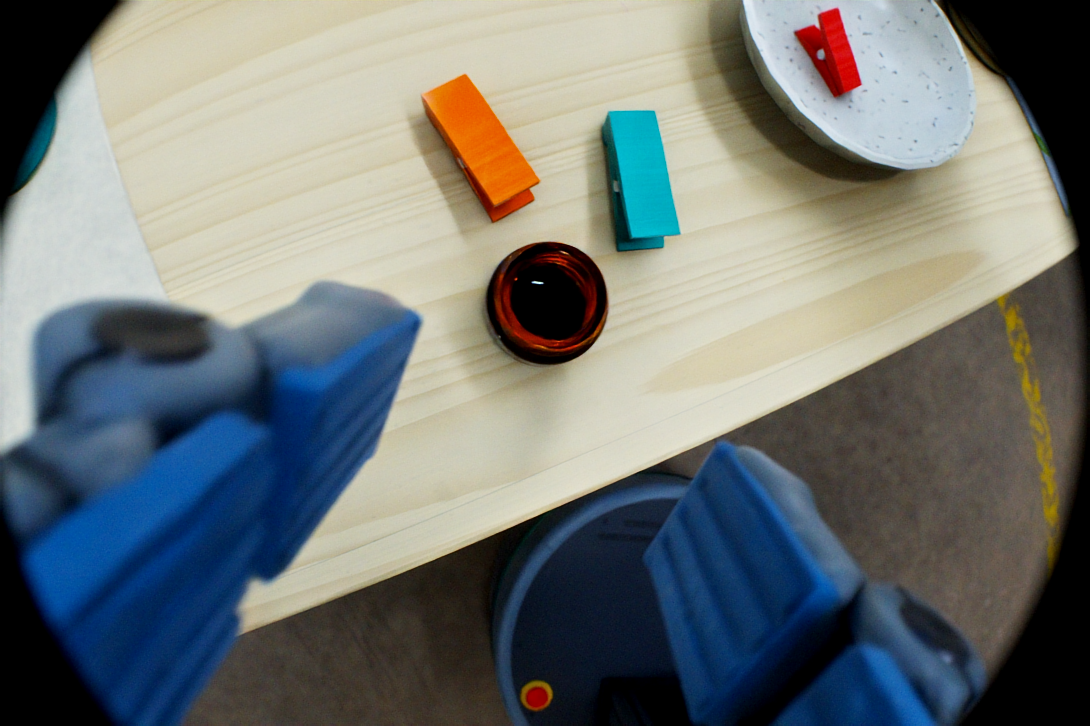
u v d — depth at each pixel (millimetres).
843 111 193
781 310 190
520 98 181
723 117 191
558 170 181
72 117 157
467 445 172
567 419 177
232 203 166
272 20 170
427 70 177
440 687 929
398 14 177
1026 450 1141
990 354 1134
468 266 175
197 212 164
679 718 631
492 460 173
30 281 153
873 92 196
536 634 702
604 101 185
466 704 933
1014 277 208
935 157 174
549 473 175
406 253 173
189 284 163
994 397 1130
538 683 697
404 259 173
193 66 166
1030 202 214
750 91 193
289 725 887
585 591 714
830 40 180
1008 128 215
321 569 164
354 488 167
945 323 201
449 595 941
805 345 190
